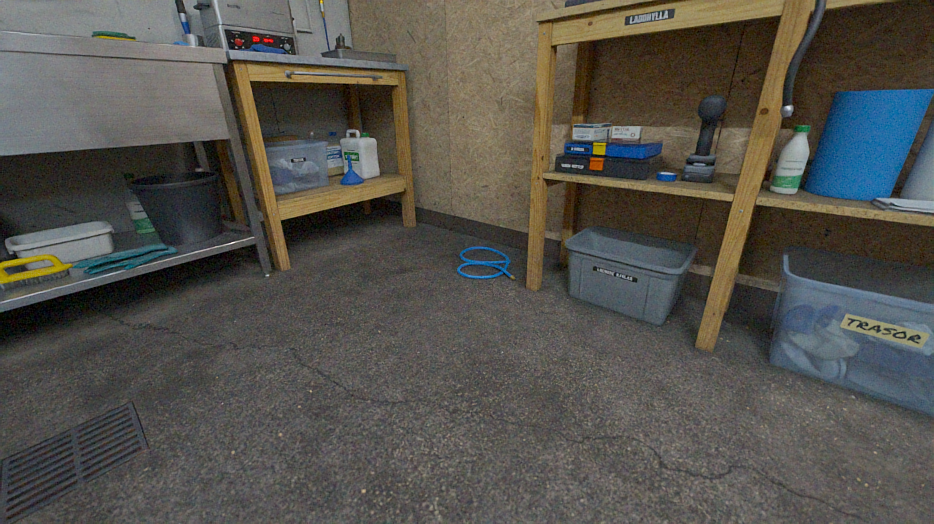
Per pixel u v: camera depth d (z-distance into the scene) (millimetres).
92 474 751
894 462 726
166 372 1025
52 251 1233
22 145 978
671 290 1120
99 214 1546
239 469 744
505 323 1215
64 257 1260
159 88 1160
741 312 1245
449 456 761
